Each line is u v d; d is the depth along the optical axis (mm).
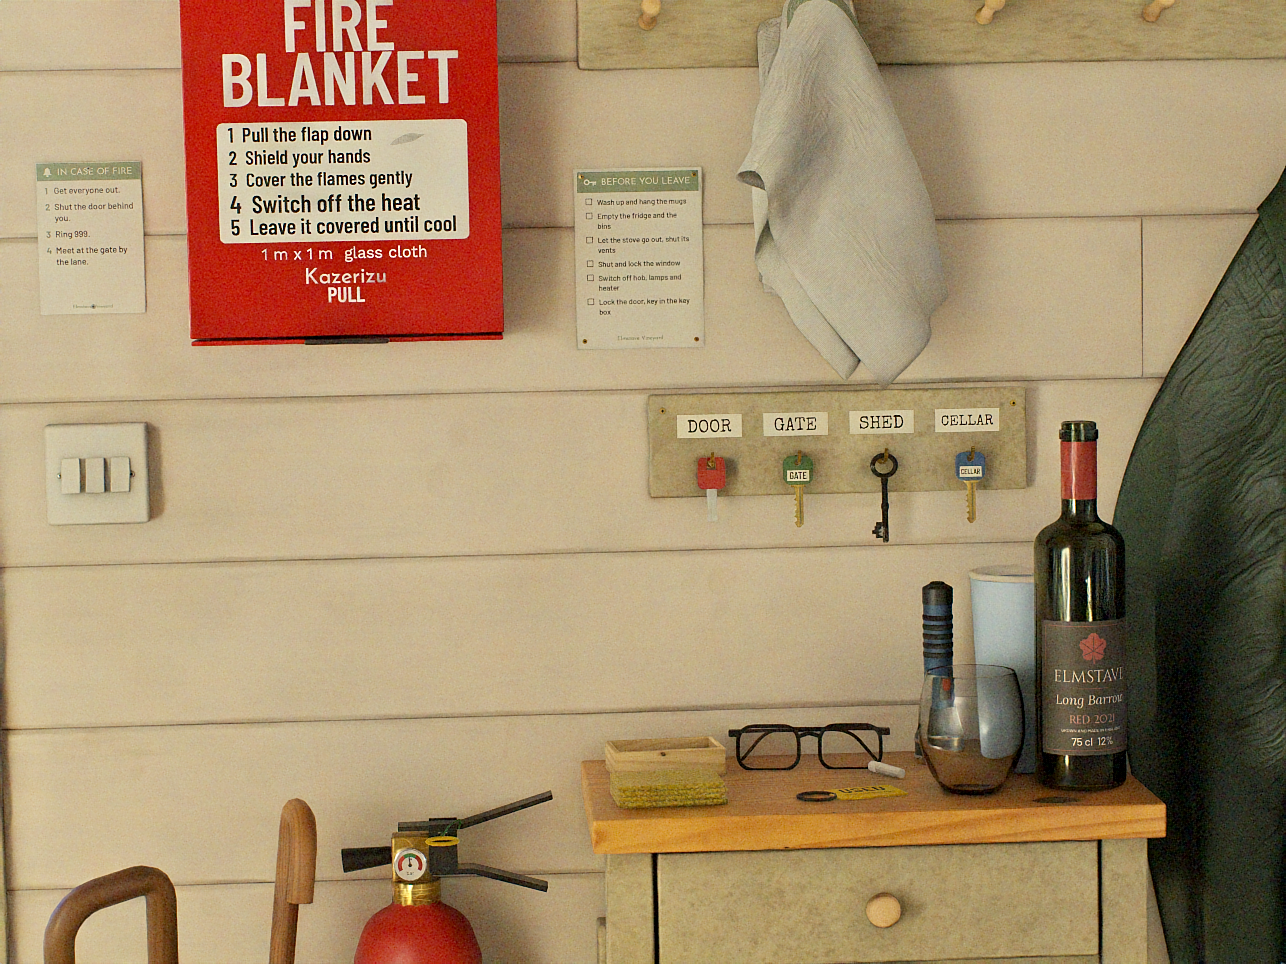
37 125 2694
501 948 2780
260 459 2730
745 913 2529
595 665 2762
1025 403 2747
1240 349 2722
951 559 2771
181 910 2762
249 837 2759
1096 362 2762
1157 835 2526
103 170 2697
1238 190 2755
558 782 2770
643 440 2746
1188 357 2747
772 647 2769
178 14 2691
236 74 2614
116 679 2740
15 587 2728
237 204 2624
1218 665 2734
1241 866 2735
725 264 2736
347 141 2624
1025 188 2745
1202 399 2745
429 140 2627
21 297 2706
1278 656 2721
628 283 2730
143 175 2703
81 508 2701
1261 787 2734
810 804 2548
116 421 2720
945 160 2739
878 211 2639
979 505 2767
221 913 2764
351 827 2763
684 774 2591
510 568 2750
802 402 2736
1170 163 2750
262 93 2616
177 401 2724
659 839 2504
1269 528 2714
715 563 2760
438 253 2637
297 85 2617
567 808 2772
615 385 2741
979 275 2749
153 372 2718
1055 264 2752
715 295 2738
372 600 2746
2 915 2737
